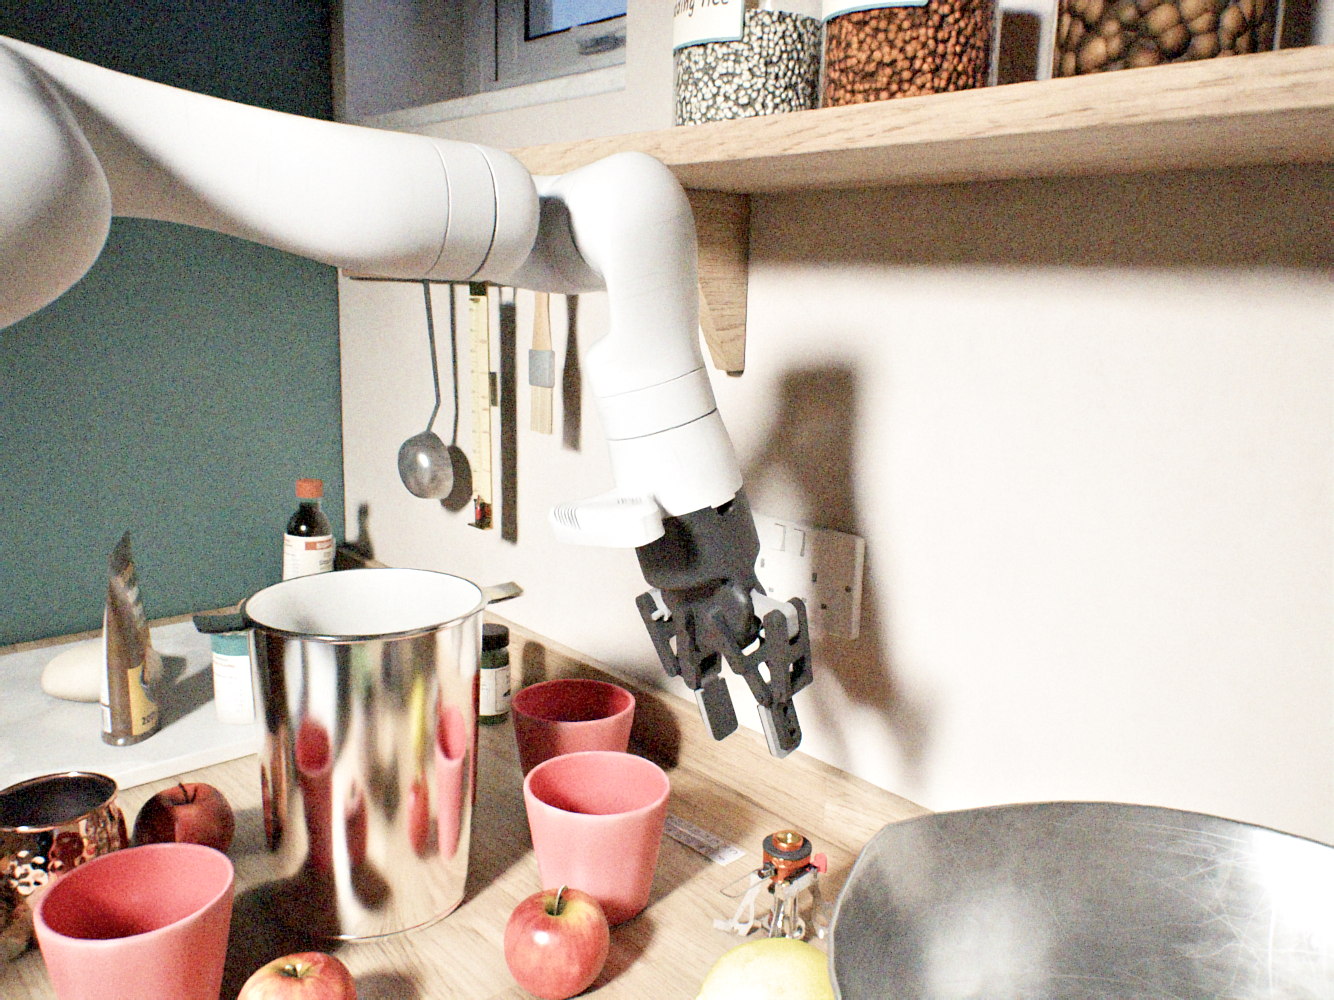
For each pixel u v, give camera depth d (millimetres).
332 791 728
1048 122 508
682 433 617
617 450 631
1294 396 626
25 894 721
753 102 732
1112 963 561
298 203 492
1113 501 715
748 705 998
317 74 1469
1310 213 610
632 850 767
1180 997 554
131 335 1368
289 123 490
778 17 724
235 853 870
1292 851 530
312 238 504
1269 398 637
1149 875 556
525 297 1196
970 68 637
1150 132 500
